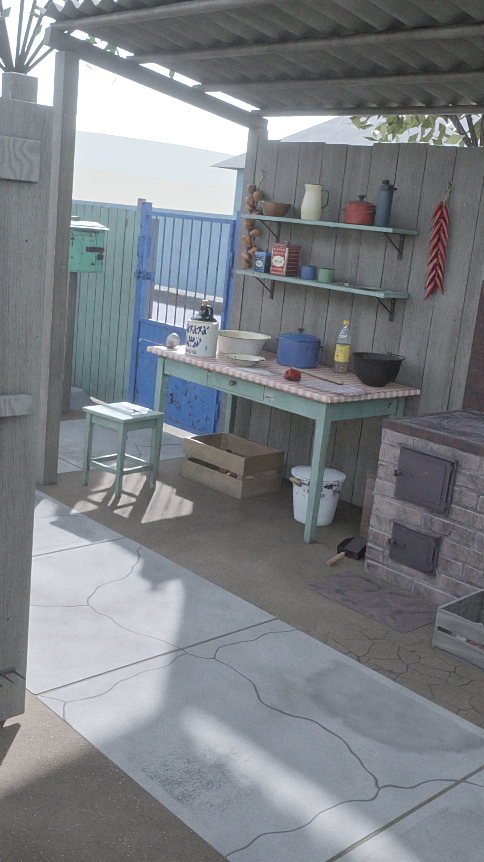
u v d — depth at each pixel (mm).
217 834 2281
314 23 3678
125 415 4795
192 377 4981
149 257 6571
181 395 6273
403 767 2650
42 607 3445
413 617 3698
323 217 5047
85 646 3176
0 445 2420
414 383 4697
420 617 3705
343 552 4257
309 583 3939
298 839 2293
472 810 2481
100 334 6982
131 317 6672
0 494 2457
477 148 4308
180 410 6296
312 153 5065
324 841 2296
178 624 3419
